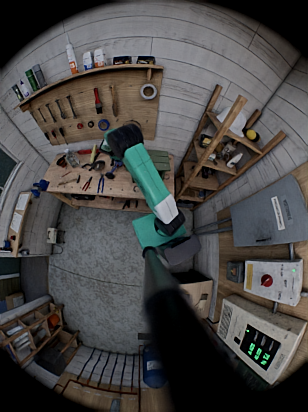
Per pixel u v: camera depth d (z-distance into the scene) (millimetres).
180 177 1519
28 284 780
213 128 722
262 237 441
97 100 441
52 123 501
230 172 770
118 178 918
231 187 929
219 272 901
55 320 594
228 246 865
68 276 1158
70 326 751
